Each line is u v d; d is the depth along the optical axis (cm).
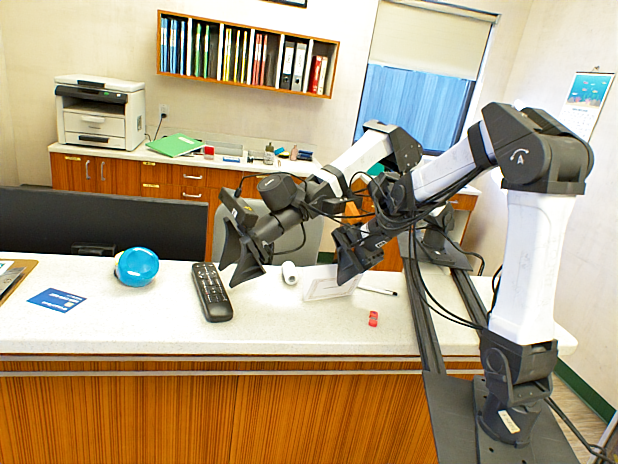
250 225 73.7
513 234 51.2
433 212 106.0
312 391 97.0
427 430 109.5
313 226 160.6
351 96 294.0
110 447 93.2
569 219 245.8
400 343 78.1
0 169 254.2
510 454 51.5
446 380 64.4
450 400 60.4
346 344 75.8
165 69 244.1
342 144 306.8
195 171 248.4
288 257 165.6
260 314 80.1
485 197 326.0
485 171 58.8
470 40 299.1
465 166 58.5
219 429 96.7
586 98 238.8
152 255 84.4
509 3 287.3
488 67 302.7
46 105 263.3
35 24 245.4
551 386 53.1
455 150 60.3
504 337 51.5
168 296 81.2
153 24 255.8
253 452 101.6
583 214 236.5
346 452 107.5
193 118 281.6
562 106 257.1
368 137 88.6
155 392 89.3
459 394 61.9
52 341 65.3
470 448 52.7
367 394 100.4
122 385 87.1
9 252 88.0
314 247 165.7
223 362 89.2
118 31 254.1
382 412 103.8
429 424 108.7
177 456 97.8
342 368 95.8
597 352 221.6
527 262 49.4
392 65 295.6
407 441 109.9
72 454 92.2
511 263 51.5
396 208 71.5
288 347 73.7
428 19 288.7
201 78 249.7
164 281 86.2
